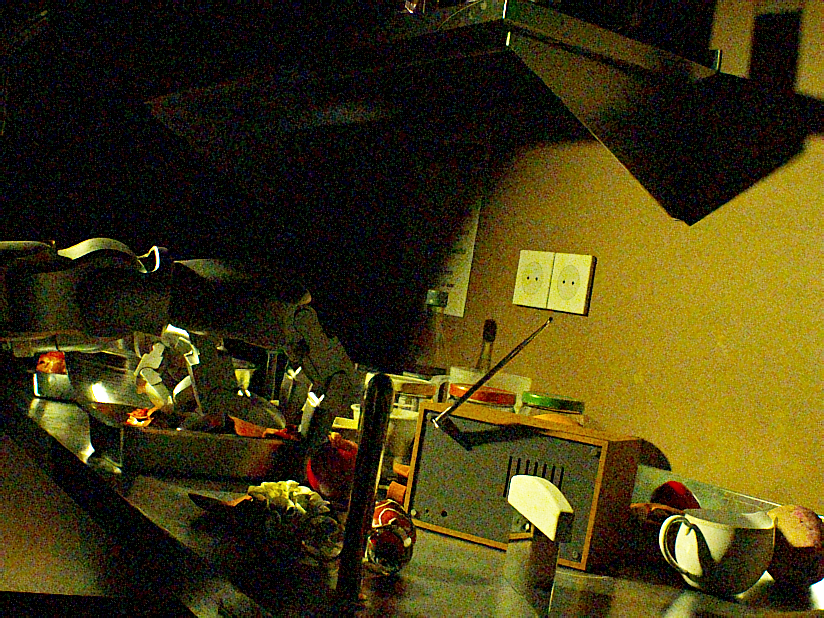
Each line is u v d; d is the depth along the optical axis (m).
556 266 1.673
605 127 1.387
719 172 1.428
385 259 2.110
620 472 1.058
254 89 2.190
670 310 1.474
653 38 1.445
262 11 2.795
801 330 1.283
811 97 1.307
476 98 1.923
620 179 1.590
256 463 1.218
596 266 1.611
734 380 1.362
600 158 1.633
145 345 1.246
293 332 0.698
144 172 3.377
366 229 2.186
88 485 1.115
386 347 2.066
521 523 0.933
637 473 1.430
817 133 1.294
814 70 1.307
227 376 0.716
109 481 1.076
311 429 0.718
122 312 0.665
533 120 1.782
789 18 1.349
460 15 1.341
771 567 1.068
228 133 2.504
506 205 1.813
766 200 1.354
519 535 0.933
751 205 1.374
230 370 0.720
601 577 1.009
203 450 1.182
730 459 1.349
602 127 1.385
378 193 2.166
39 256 0.650
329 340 0.704
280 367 1.924
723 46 1.445
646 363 1.499
